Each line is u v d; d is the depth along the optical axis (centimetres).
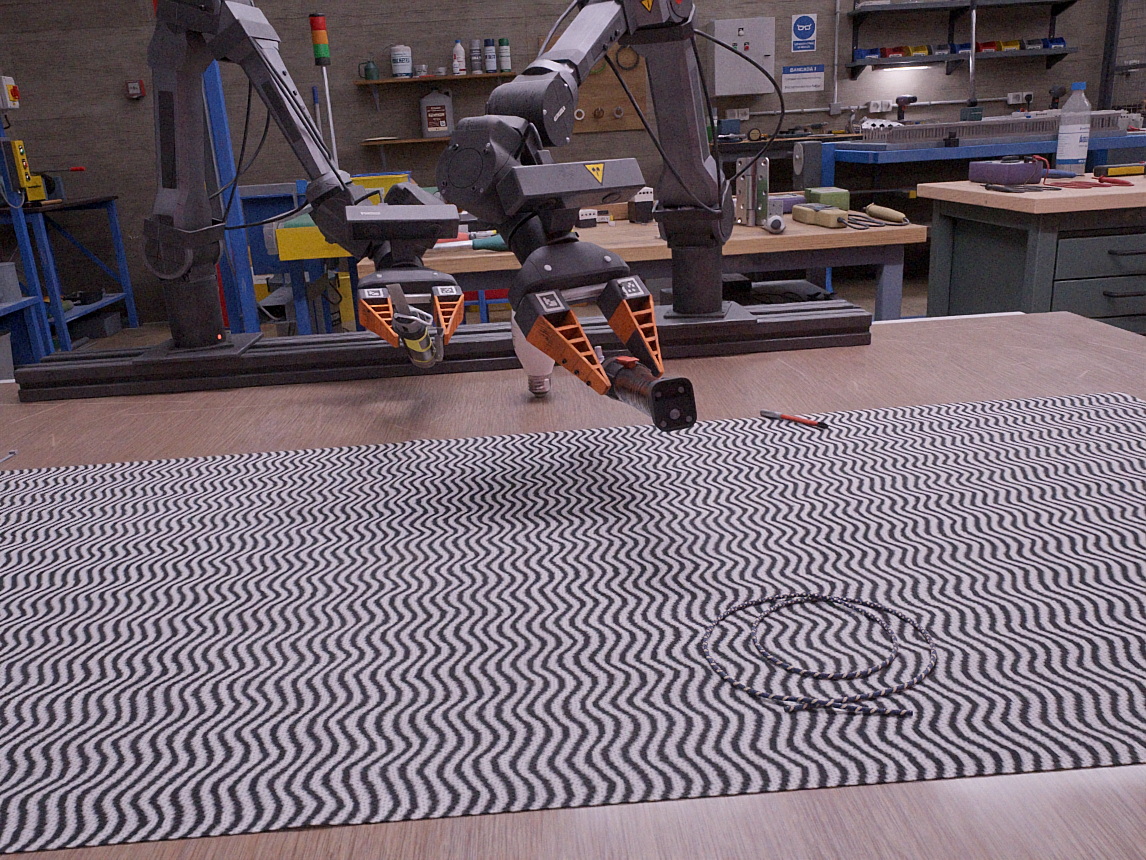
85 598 62.1
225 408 106.2
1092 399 90.8
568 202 72.8
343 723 46.8
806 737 43.9
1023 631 51.6
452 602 58.6
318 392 110.7
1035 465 75.1
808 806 39.6
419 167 571.3
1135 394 91.8
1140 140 335.1
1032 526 64.3
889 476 74.7
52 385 114.3
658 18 92.7
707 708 46.5
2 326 453.9
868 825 38.4
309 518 73.2
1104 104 577.5
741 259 181.3
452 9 545.7
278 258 396.0
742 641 52.3
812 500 70.9
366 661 52.3
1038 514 66.2
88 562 67.6
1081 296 188.7
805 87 571.5
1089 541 61.7
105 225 569.7
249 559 66.4
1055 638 50.8
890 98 576.9
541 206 71.2
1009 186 207.4
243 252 290.4
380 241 107.7
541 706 47.5
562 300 72.9
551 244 75.5
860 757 42.3
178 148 108.2
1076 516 65.4
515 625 55.4
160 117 107.4
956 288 229.0
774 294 210.1
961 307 227.1
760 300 203.6
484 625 55.7
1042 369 102.3
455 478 79.9
